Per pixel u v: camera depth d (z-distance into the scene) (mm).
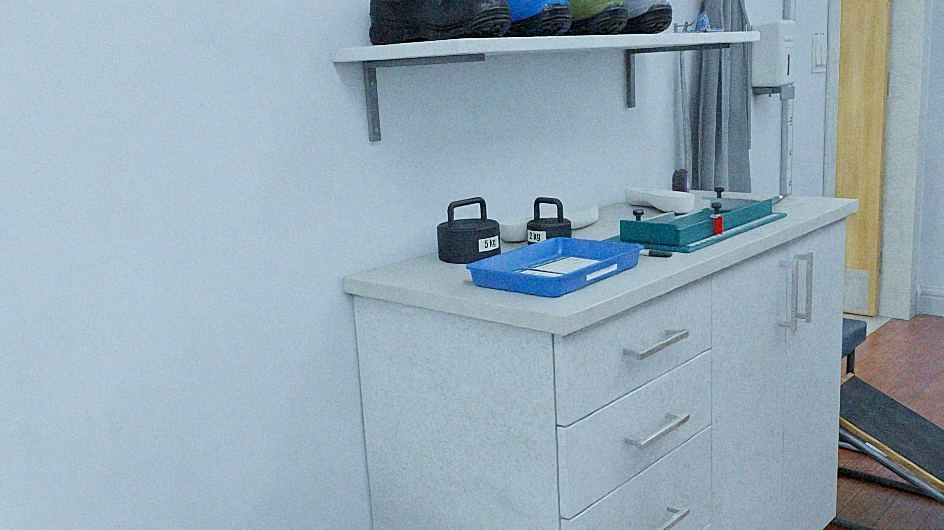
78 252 1238
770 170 2849
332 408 1607
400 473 1616
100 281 1266
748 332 1761
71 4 1196
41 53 1175
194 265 1373
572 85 2033
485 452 1456
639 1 1730
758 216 1866
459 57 1420
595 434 1392
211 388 1418
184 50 1323
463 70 1765
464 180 1800
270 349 1494
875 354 3640
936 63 3920
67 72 1202
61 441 1248
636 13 1722
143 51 1277
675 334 1479
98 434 1287
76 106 1215
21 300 1189
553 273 1499
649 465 1535
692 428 1629
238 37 1388
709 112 2391
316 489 1599
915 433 2343
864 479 2591
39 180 1190
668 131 2363
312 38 1491
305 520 1588
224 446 1447
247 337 1457
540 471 1381
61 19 1189
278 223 1479
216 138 1378
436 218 1753
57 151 1203
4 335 1177
